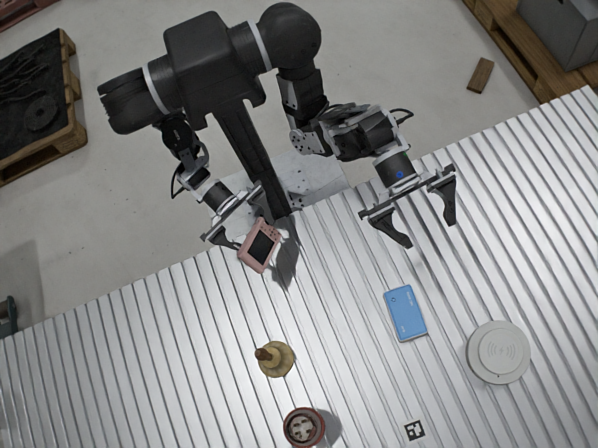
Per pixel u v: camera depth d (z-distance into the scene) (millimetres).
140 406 1027
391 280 1039
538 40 1913
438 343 971
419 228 1071
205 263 1130
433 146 1969
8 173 2311
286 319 1047
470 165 1118
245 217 1470
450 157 1135
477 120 1979
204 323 1075
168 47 754
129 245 2045
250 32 763
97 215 2133
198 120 842
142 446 991
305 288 1066
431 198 1093
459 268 1021
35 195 2248
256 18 2416
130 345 1085
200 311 1088
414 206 1102
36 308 2012
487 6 2026
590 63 1828
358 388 977
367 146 779
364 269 1059
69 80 2336
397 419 929
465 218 1061
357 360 988
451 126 1989
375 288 1039
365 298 1034
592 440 835
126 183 2169
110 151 2257
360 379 972
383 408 942
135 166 2196
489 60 2057
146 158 2201
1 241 2185
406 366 977
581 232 998
